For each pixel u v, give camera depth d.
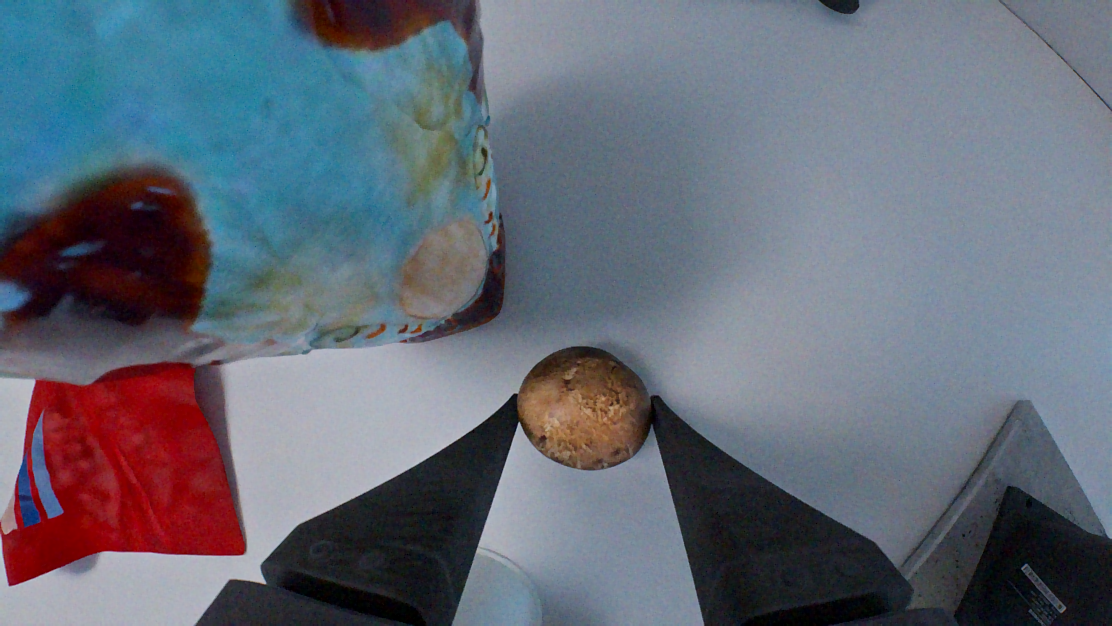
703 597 0.063
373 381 0.168
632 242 0.170
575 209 0.176
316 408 0.168
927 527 0.127
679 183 0.174
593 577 0.141
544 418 0.126
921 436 0.137
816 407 0.147
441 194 0.077
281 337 0.061
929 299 0.150
